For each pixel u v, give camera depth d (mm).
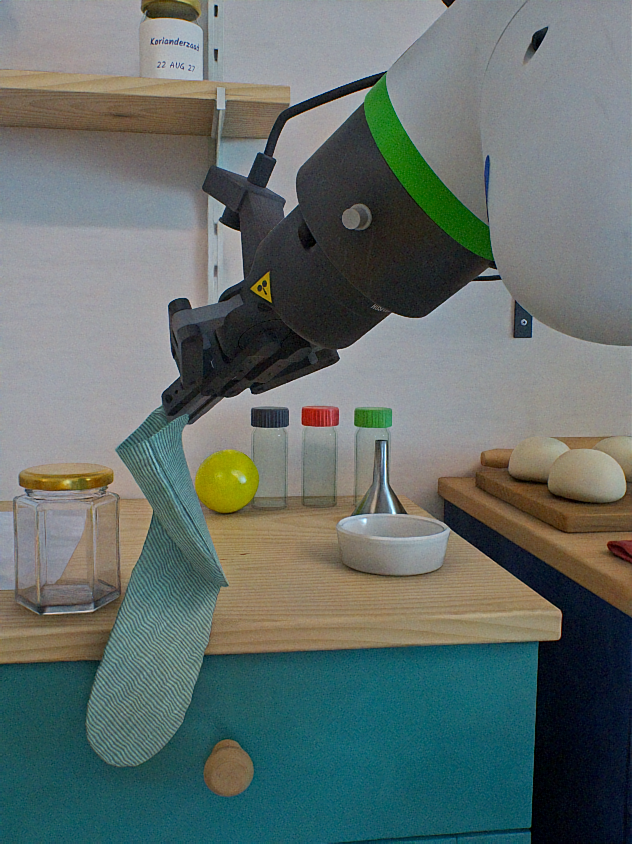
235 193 477
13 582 663
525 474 926
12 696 576
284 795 612
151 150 995
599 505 814
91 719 540
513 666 628
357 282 395
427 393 1075
